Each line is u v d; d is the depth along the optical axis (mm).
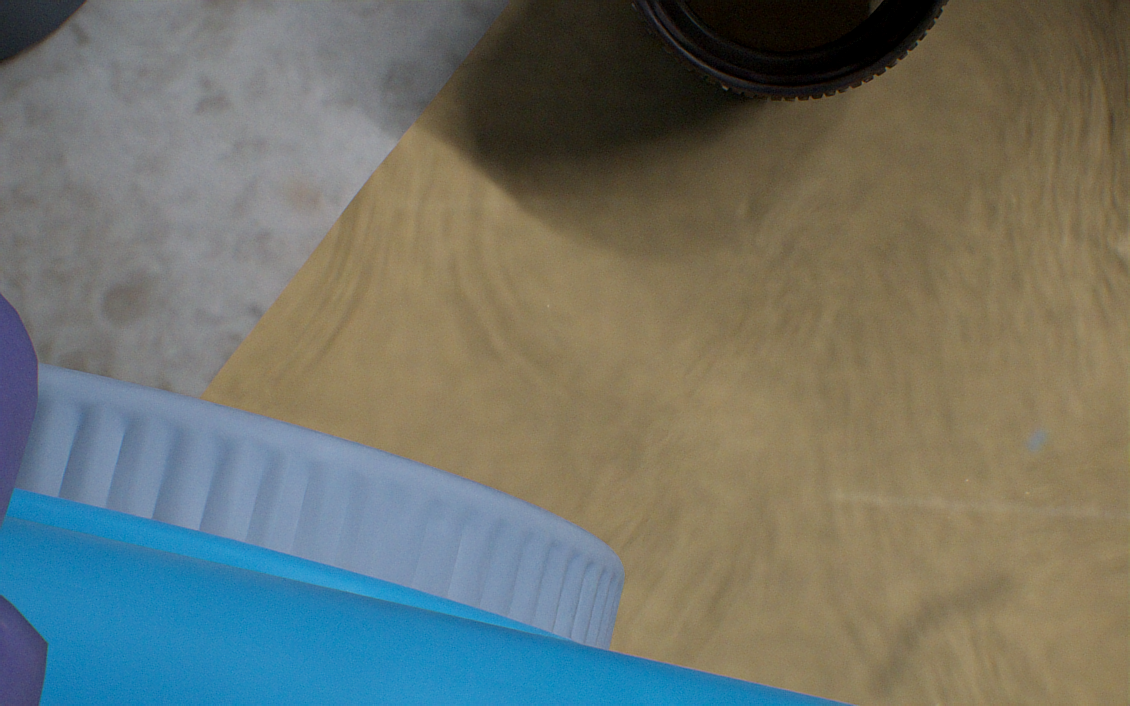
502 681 108
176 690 106
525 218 240
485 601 153
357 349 238
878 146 242
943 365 238
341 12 247
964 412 237
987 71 244
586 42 244
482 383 238
